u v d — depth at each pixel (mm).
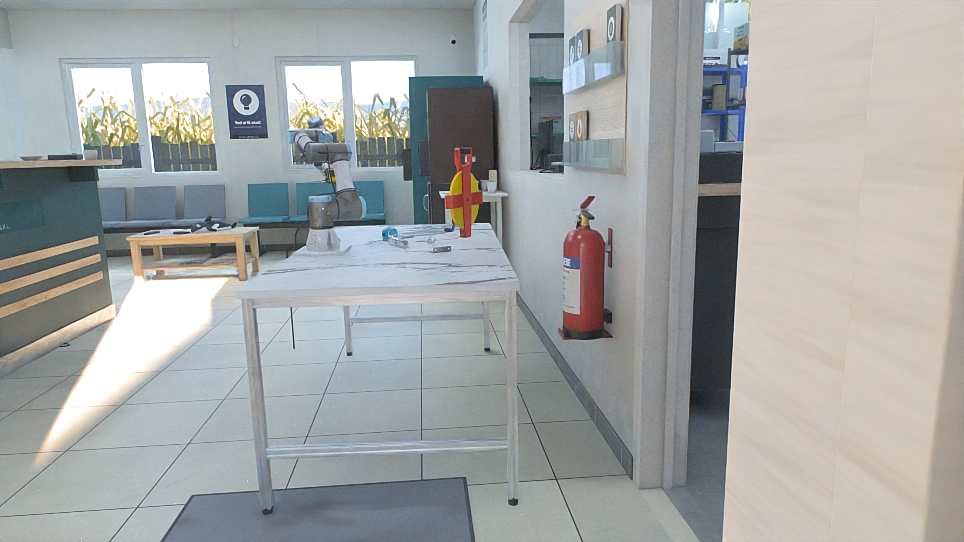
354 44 7078
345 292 1802
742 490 229
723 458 2224
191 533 1838
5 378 3217
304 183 7182
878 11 137
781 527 204
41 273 3598
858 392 148
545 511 1920
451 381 3036
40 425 2631
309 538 1802
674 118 1826
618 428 2228
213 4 6671
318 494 2036
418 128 5926
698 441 2357
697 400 2742
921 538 131
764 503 214
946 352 123
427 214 6078
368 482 2114
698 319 2456
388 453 1907
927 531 130
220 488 2096
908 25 129
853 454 150
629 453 2097
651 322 1932
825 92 174
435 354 3452
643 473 2022
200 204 7077
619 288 2156
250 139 7157
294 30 6994
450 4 6902
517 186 4368
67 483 2150
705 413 2605
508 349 1863
